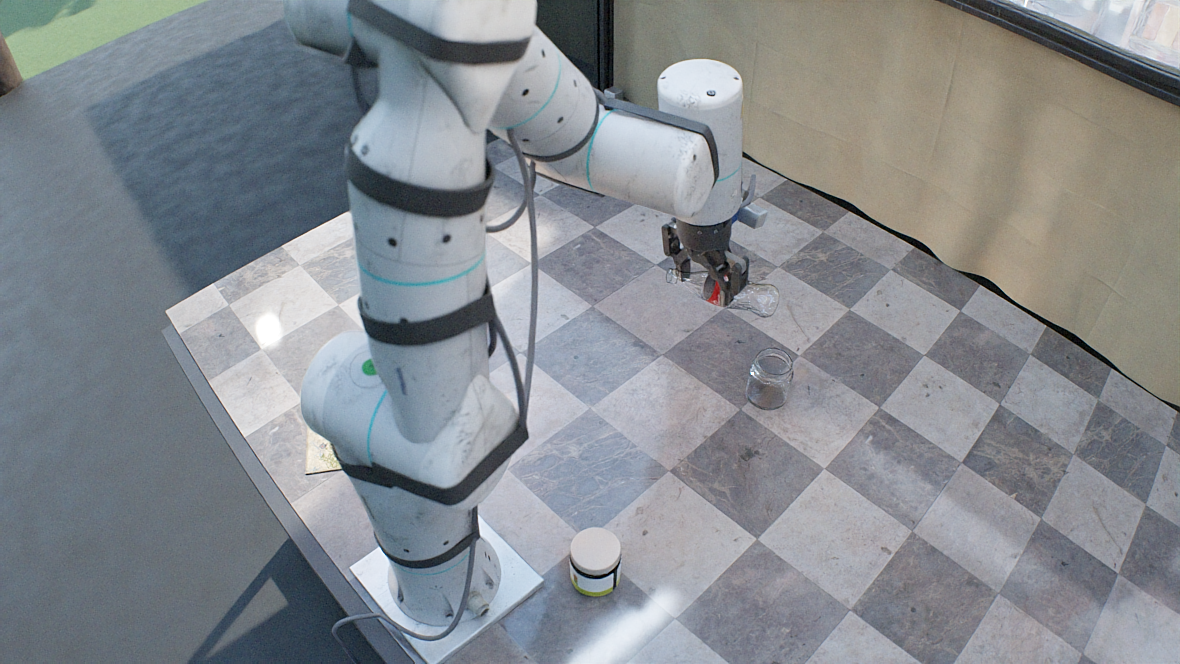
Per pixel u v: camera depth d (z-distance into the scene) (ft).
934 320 4.448
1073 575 3.063
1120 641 2.764
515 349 4.341
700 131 2.506
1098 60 3.196
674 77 2.669
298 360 4.302
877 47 4.503
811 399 4.014
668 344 4.346
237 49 15.822
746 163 5.782
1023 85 3.786
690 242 3.196
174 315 4.622
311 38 1.658
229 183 11.301
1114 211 3.679
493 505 3.575
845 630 3.019
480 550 3.043
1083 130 3.589
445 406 2.044
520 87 2.050
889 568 3.229
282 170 11.486
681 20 5.650
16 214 11.185
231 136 12.510
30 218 11.038
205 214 10.680
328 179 11.199
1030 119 3.887
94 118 13.856
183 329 4.519
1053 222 4.050
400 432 2.143
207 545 6.547
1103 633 2.807
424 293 1.808
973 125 4.196
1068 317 4.297
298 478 3.684
